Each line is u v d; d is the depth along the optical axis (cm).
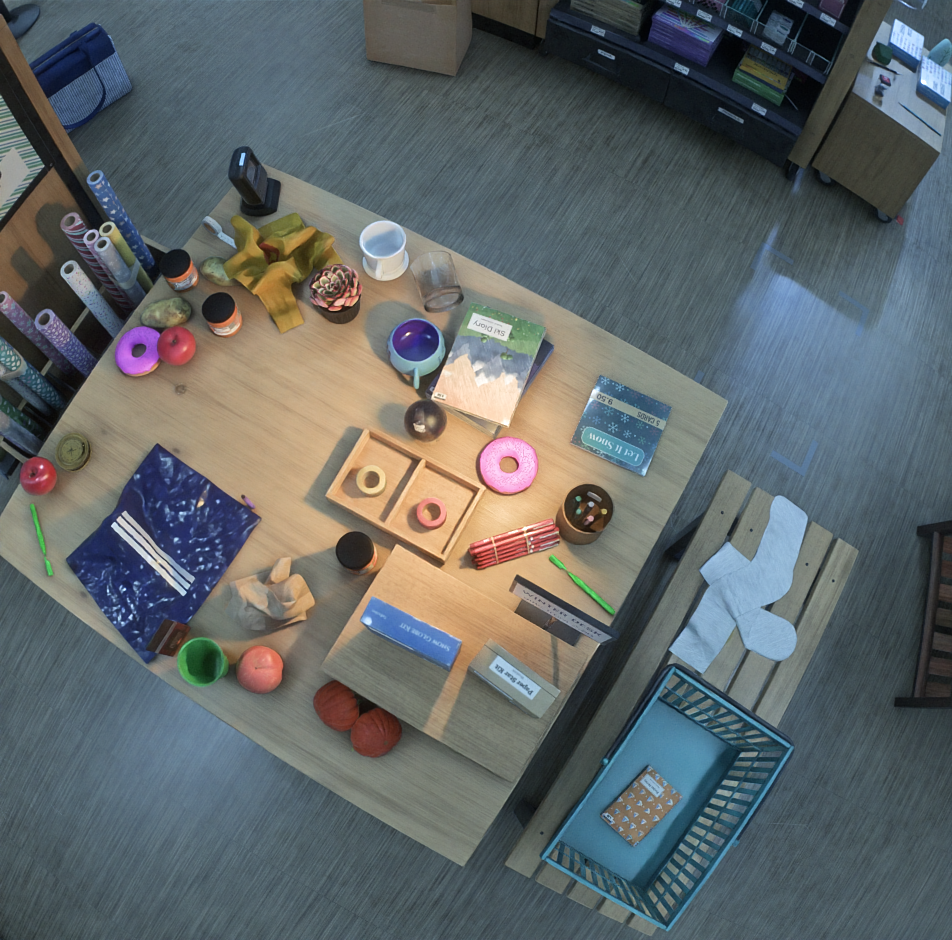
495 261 252.5
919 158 211.4
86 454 159.0
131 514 154.7
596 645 152.1
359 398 163.2
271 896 210.7
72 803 216.1
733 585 183.2
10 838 212.8
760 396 242.1
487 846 214.0
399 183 259.5
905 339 247.0
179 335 158.4
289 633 153.0
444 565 155.7
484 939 207.7
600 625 121.1
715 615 180.4
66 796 216.5
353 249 170.8
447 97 268.2
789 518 187.3
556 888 169.5
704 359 244.8
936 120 205.4
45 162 160.0
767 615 182.4
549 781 217.9
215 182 261.1
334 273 157.9
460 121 265.5
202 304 168.4
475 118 265.8
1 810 214.8
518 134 264.0
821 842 211.4
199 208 258.8
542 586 154.6
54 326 162.3
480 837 144.3
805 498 234.8
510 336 160.7
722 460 237.6
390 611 121.8
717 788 171.2
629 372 164.0
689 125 265.7
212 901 210.1
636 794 172.5
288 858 213.4
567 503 157.7
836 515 233.6
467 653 139.2
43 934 205.4
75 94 252.5
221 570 154.5
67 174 171.2
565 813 173.4
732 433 239.5
